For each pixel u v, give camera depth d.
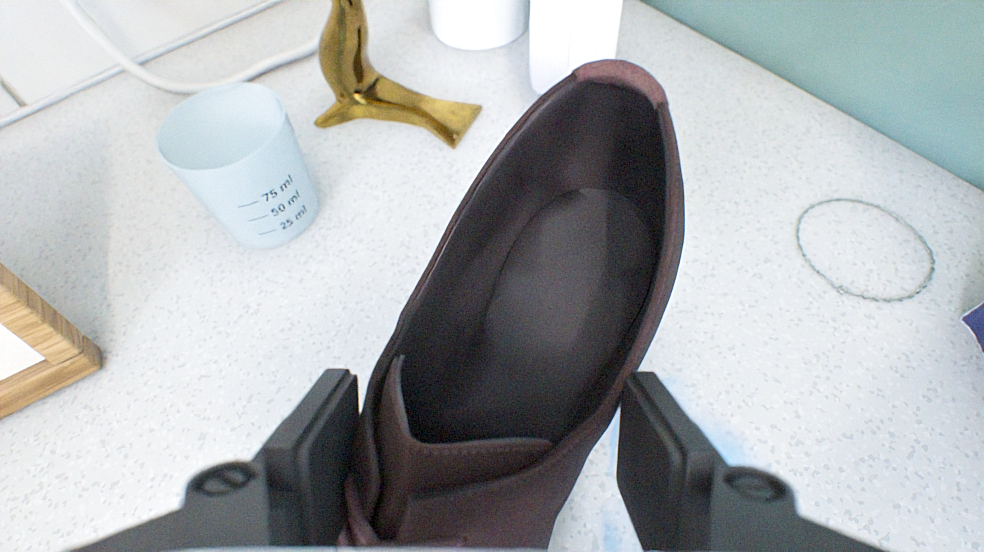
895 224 0.266
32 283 0.281
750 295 0.250
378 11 0.401
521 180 0.175
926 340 0.232
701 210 0.279
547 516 0.132
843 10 0.283
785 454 0.210
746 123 0.311
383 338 0.250
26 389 0.233
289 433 0.097
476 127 0.324
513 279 0.188
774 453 0.211
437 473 0.108
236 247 0.285
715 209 0.278
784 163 0.293
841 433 0.213
